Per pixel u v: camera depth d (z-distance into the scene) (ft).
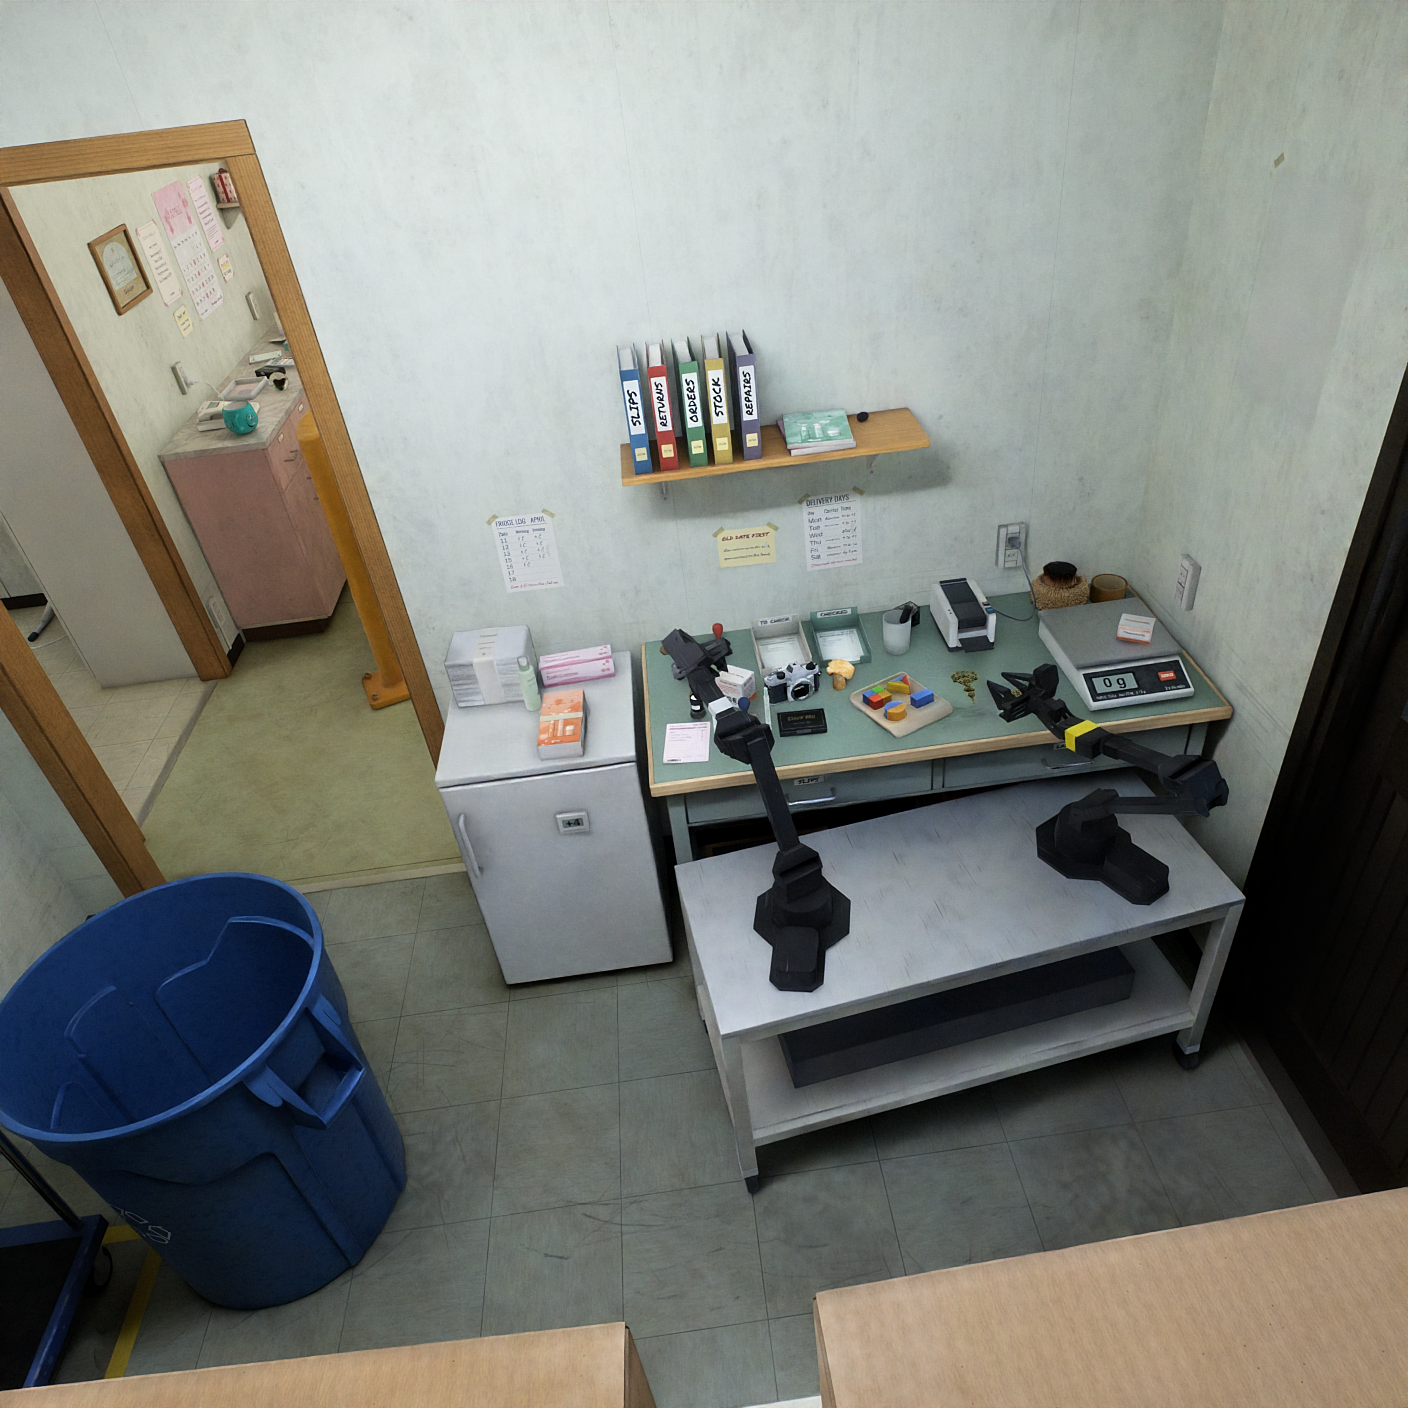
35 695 8.931
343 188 6.734
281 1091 6.090
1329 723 6.539
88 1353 7.165
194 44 6.197
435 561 8.406
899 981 6.659
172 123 6.425
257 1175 6.423
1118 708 7.683
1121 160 7.109
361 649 14.416
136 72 6.251
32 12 6.029
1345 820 6.811
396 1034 9.092
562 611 8.808
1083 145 7.028
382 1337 7.069
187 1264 6.825
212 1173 6.137
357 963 9.794
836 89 6.680
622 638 9.033
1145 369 8.035
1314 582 6.508
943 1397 1.210
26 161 6.434
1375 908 6.680
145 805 12.029
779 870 6.814
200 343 14.735
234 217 16.171
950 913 7.074
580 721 7.932
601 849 8.347
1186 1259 1.308
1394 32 5.233
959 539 8.778
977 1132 7.859
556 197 6.892
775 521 8.500
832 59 6.577
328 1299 7.308
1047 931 6.872
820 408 7.958
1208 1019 8.457
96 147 6.427
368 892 10.546
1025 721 7.662
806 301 7.464
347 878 10.740
